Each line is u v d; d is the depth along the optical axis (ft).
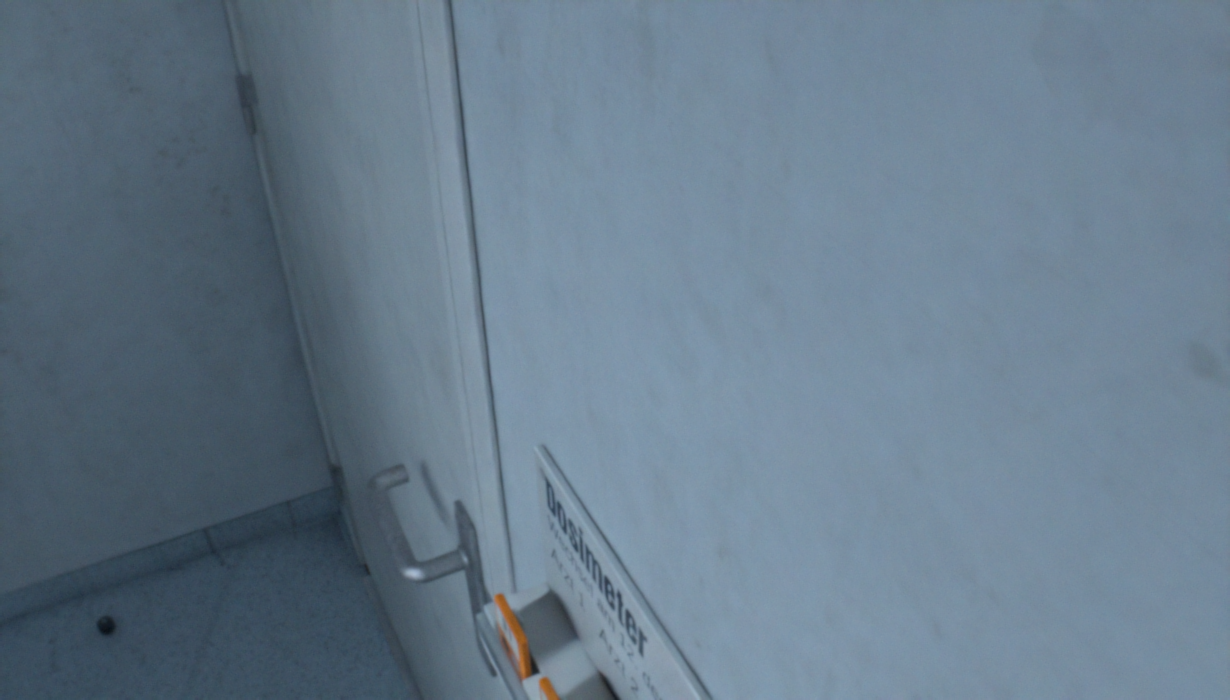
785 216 0.956
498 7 1.496
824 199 0.890
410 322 2.933
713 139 1.037
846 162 0.846
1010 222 0.692
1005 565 0.799
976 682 0.878
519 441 2.116
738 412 1.163
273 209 5.691
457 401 2.643
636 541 1.620
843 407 0.959
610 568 1.721
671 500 1.431
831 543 1.051
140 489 6.956
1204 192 0.543
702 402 1.244
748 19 0.914
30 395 6.201
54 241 5.761
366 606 7.149
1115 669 0.710
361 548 7.349
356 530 7.232
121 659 6.769
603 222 1.366
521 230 1.699
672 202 1.163
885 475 0.925
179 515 7.226
